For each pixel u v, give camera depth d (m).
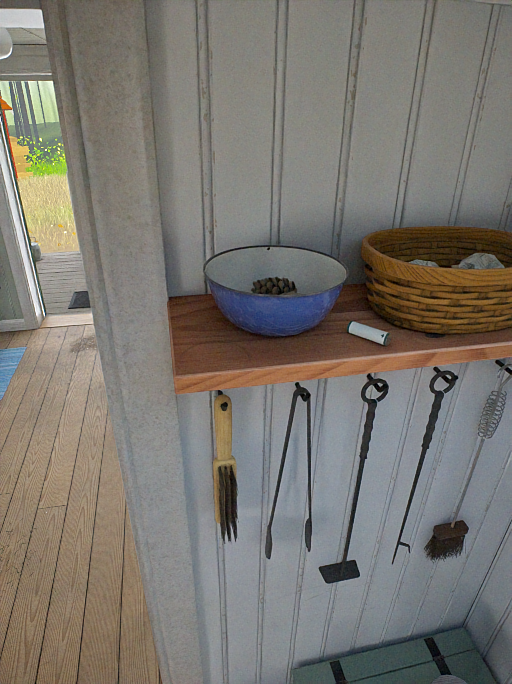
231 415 0.683
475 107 0.567
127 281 0.568
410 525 0.978
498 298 0.491
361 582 1.049
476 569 1.138
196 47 0.476
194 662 1.042
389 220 0.617
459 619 1.260
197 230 0.570
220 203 0.559
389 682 1.126
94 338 3.718
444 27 0.513
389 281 0.504
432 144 0.578
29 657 1.598
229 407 0.673
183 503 0.773
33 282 3.809
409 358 0.482
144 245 0.549
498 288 0.481
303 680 1.130
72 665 1.581
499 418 0.801
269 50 0.490
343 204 0.597
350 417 0.781
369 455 0.839
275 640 1.099
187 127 0.510
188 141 0.518
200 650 1.020
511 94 0.567
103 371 0.638
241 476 0.796
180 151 0.521
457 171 0.603
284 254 0.578
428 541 1.024
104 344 0.601
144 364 0.630
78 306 4.251
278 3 0.472
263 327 0.471
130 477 0.722
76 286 4.703
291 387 0.722
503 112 0.577
